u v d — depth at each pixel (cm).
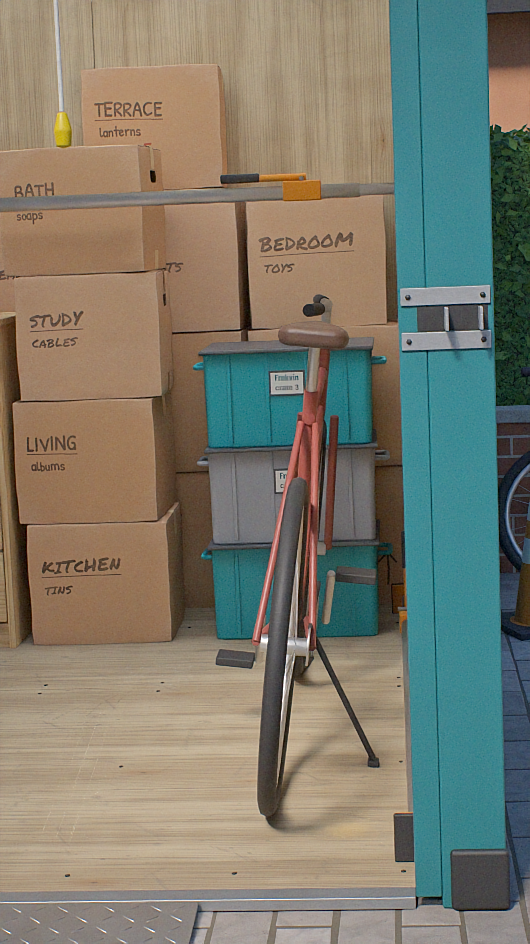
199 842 323.5
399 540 517.5
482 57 273.0
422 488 283.1
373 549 476.7
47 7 544.4
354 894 295.2
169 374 493.3
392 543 517.7
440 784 289.9
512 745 383.1
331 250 507.5
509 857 290.2
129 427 474.9
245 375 472.2
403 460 282.7
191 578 523.5
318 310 387.7
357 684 430.5
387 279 548.7
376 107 541.5
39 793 355.9
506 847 291.3
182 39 542.8
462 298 278.0
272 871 307.4
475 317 278.5
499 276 570.8
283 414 473.1
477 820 290.2
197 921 291.8
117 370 474.1
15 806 348.4
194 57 543.3
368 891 296.3
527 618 487.2
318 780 357.0
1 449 475.6
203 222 507.4
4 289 514.2
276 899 294.6
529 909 291.7
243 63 542.5
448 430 281.5
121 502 478.2
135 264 469.4
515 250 569.3
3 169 469.8
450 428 281.4
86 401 475.2
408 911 292.5
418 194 276.6
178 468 518.7
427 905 294.7
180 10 541.6
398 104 274.9
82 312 472.1
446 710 288.0
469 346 279.0
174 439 517.5
